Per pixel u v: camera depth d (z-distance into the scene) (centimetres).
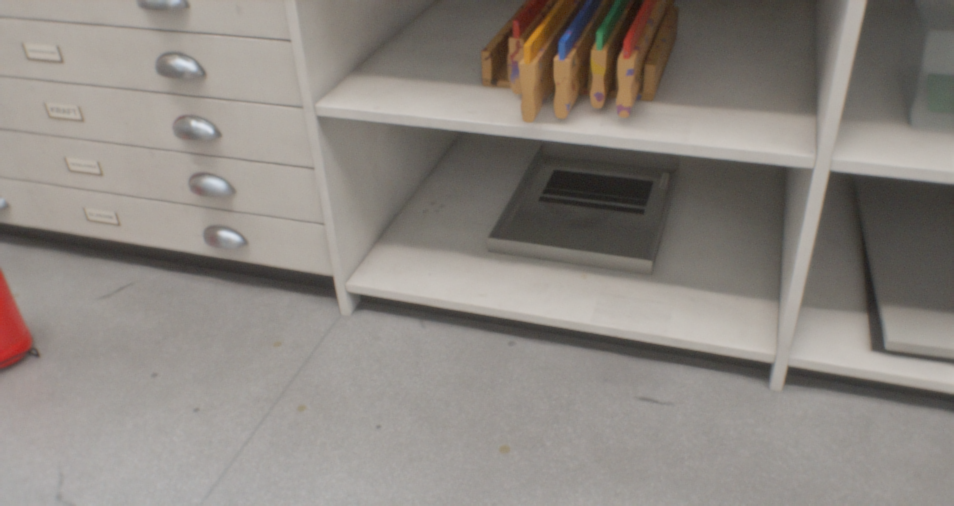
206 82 145.3
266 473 132.8
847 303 150.8
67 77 154.3
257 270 176.6
